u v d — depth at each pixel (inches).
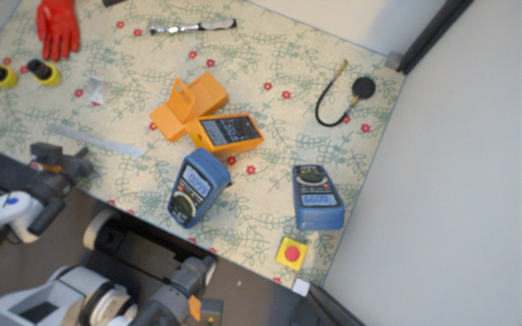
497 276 11.98
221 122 34.77
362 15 37.35
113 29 42.64
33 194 31.56
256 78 41.34
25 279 64.21
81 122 40.12
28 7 43.24
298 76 41.41
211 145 31.68
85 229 66.13
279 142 39.69
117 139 39.71
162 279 57.08
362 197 36.55
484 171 15.67
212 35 42.51
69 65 41.61
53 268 64.63
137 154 39.30
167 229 37.62
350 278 28.33
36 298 34.90
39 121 40.13
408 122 31.74
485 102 18.52
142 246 58.16
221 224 37.75
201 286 30.42
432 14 33.23
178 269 55.25
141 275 58.03
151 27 40.96
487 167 15.58
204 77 38.81
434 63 31.85
